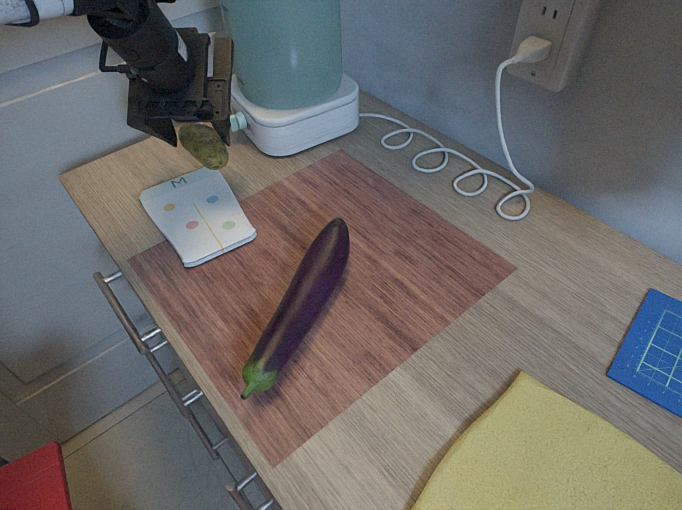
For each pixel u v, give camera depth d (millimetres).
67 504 429
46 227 838
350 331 483
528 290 511
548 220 583
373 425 417
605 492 369
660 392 424
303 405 431
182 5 775
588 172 573
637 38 460
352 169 667
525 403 420
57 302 938
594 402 423
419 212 601
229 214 592
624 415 414
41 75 708
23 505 428
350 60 822
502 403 420
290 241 574
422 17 652
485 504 366
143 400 1246
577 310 491
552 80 512
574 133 561
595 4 460
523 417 412
